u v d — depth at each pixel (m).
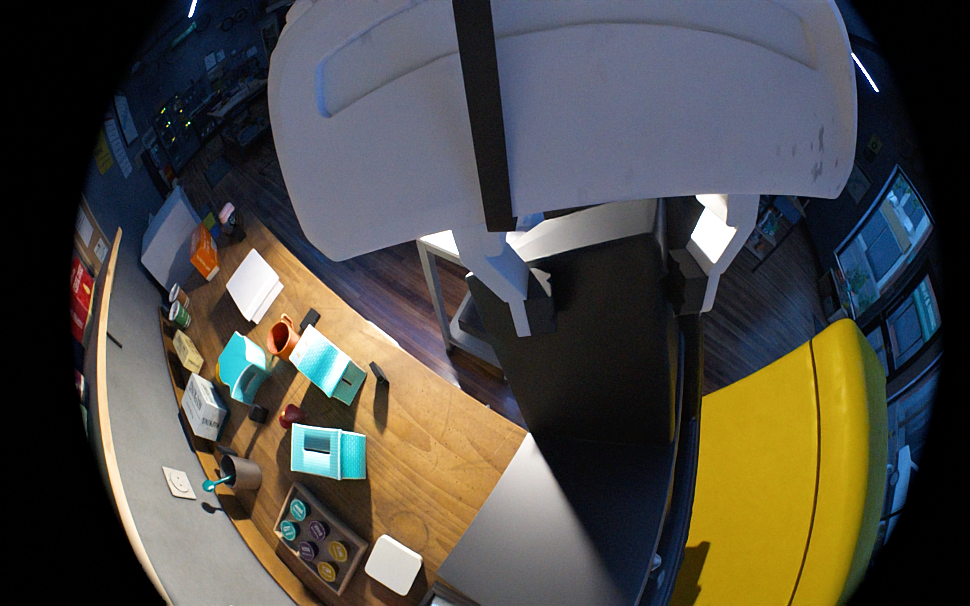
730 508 0.434
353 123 0.052
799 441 0.309
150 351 0.278
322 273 1.663
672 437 0.106
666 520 0.135
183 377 0.409
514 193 0.060
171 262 0.500
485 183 0.058
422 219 0.066
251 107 3.570
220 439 0.378
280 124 0.050
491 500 0.122
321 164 0.058
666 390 0.096
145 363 0.230
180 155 2.283
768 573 0.195
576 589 0.068
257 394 0.466
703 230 0.080
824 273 2.409
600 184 0.057
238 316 0.547
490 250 0.078
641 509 0.087
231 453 0.356
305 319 0.564
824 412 0.261
